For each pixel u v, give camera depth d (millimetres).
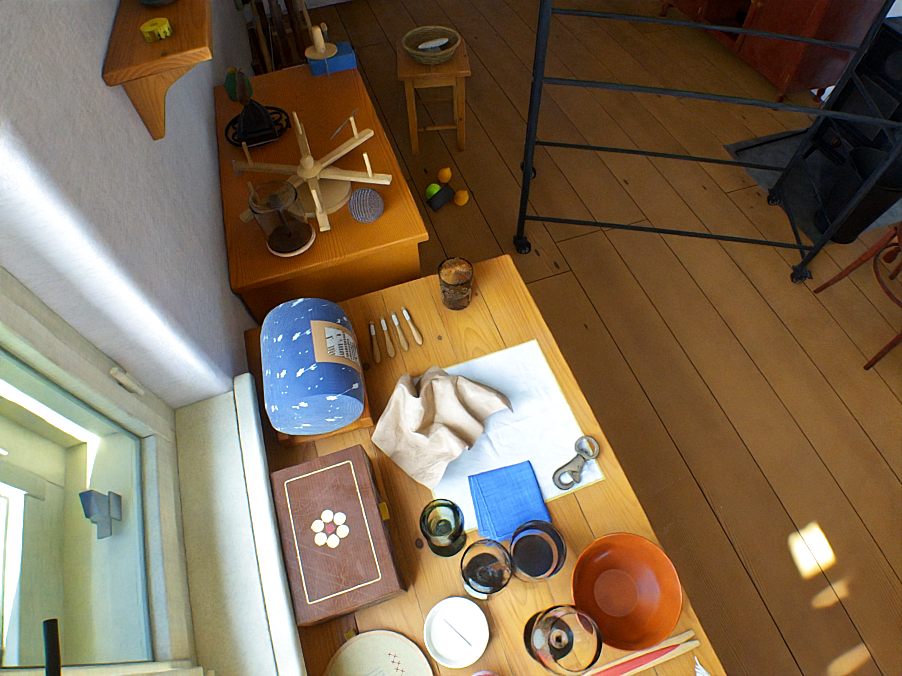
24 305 508
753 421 1690
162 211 748
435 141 2513
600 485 856
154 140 784
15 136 403
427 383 902
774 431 1668
